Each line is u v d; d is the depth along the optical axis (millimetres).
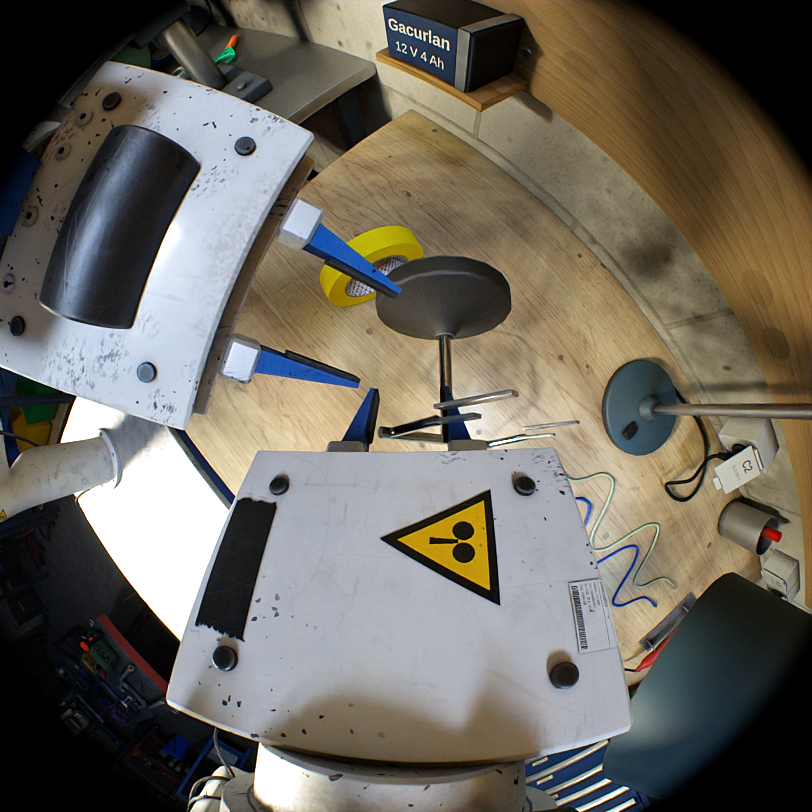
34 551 1408
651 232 255
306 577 65
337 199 388
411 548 71
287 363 106
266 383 411
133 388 70
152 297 65
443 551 70
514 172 360
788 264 110
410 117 371
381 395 402
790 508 242
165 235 61
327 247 98
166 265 64
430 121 370
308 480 89
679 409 289
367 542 73
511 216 375
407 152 377
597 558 397
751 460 249
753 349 200
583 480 387
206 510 415
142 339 67
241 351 94
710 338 277
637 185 220
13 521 941
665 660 79
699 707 50
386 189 383
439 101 318
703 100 81
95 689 842
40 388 949
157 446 415
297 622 56
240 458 421
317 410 408
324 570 67
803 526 199
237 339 93
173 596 437
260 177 68
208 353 81
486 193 375
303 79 308
